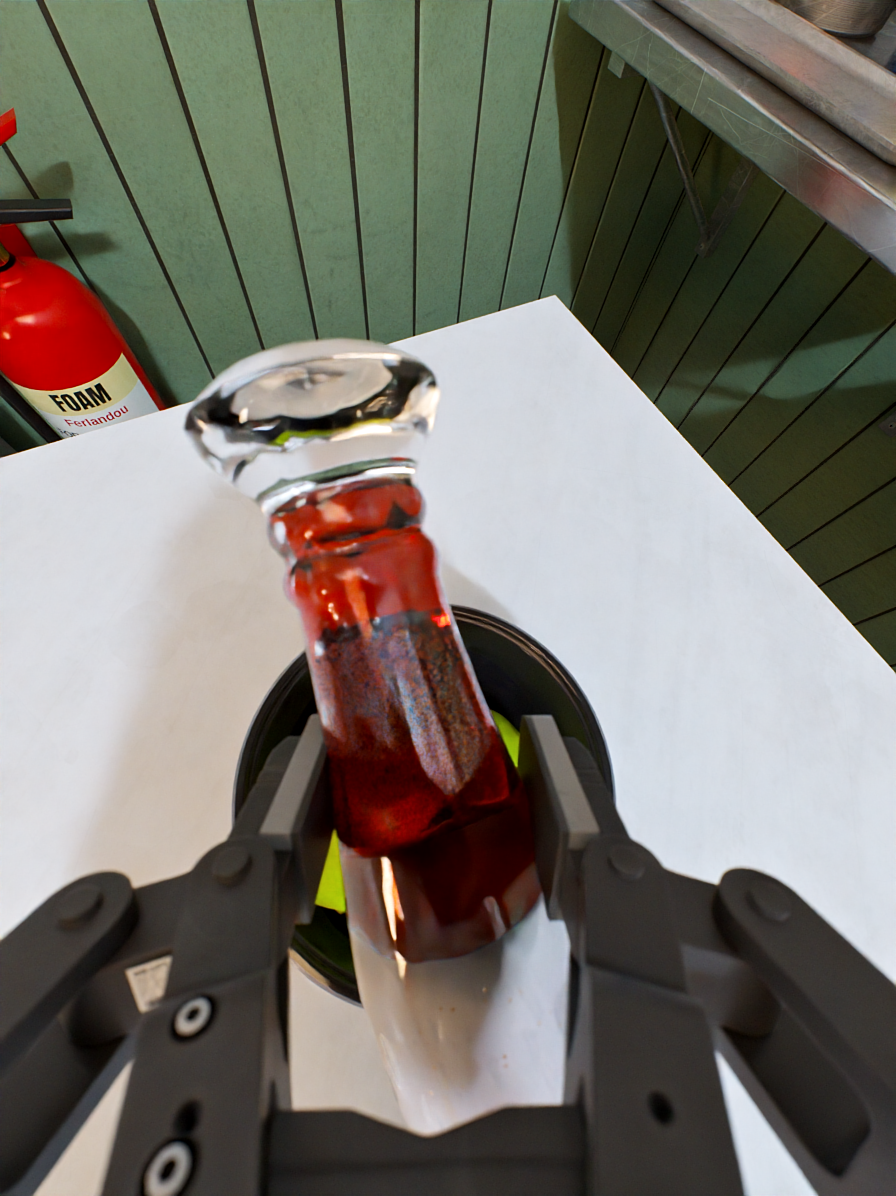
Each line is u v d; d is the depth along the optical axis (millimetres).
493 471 370
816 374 834
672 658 317
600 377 423
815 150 410
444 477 364
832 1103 60
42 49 453
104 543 319
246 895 65
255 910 63
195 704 281
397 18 542
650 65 507
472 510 353
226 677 289
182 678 287
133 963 61
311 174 631
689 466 387
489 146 697
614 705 300
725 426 1034
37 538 317
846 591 929
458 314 928
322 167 630
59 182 534
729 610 335
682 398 1106
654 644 320
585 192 825
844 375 796
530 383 413
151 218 596
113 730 272
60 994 55
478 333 434
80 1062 62
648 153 816
